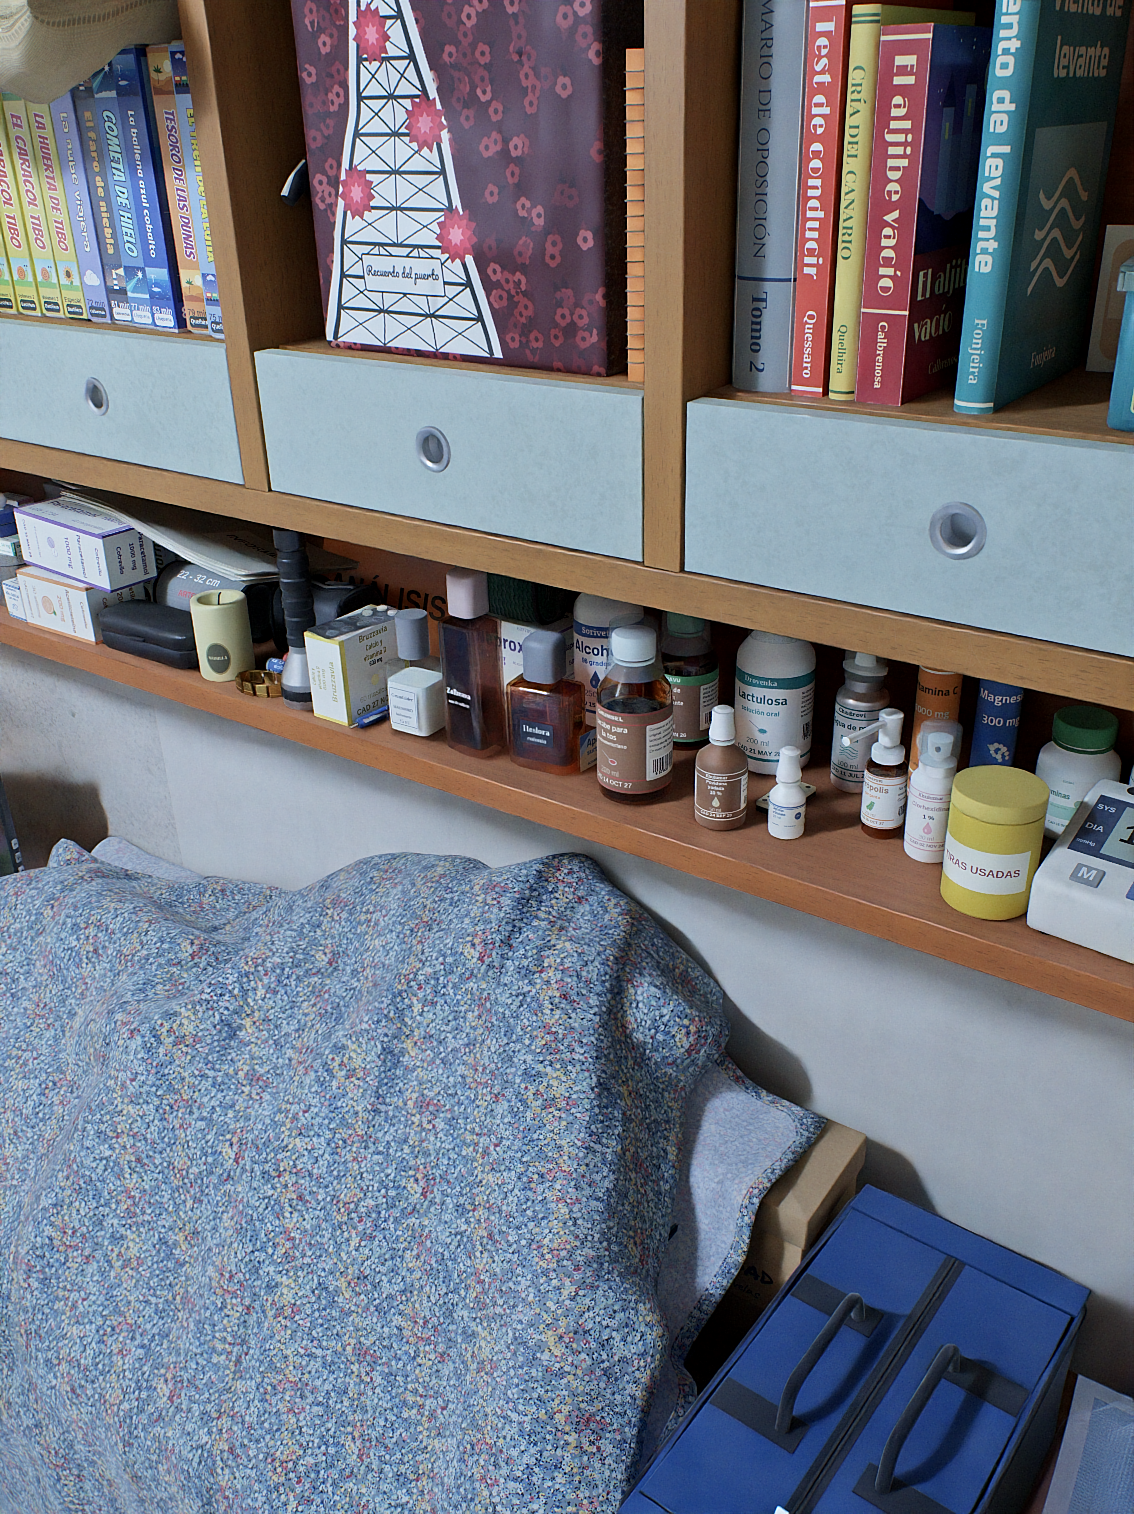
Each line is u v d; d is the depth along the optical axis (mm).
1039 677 712
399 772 1120
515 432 860
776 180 739
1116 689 690
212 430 1035
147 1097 1287
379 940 1308
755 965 1276
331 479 977
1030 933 848
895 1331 1044
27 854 2097
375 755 1130
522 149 811
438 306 897
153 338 1044
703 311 772
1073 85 702
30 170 1098
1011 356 727
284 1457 1107
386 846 1545
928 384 773
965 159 736
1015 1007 1121
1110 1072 1091
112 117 1011
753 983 1287
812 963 1233
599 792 1035
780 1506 917
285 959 1337
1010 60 647
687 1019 1210
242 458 1025
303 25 875
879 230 715
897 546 733
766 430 753
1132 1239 1141
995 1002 1131
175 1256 1244
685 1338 1124
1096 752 918
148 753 1772
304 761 1575
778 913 1234
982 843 840
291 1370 1130
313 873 1653
